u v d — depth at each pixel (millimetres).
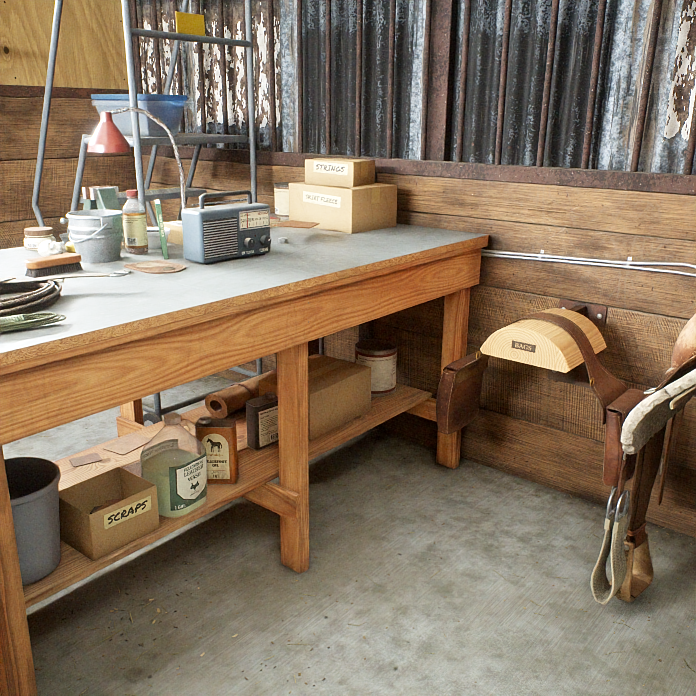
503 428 2876
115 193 2538
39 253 2199
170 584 2219
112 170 3879
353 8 2956
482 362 2592
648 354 2447
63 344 1428
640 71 2342
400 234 2666
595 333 2351
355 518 2585
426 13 2689
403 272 2334
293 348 2057
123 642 1979
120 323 1523
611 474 2169
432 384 3047
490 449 2938
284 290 1887
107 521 1826
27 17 3389
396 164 2902
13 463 1825
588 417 2637
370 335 3194
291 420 2133
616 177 2376
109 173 3869
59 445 3124
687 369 1865
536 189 2561
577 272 2535
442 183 2795
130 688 1824
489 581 2248
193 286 1848
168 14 3665
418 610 2114
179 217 3640
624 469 1924
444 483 2835
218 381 3875
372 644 1978
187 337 1693
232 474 2184
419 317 3009
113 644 1972
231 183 3536
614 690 1835
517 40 2552
